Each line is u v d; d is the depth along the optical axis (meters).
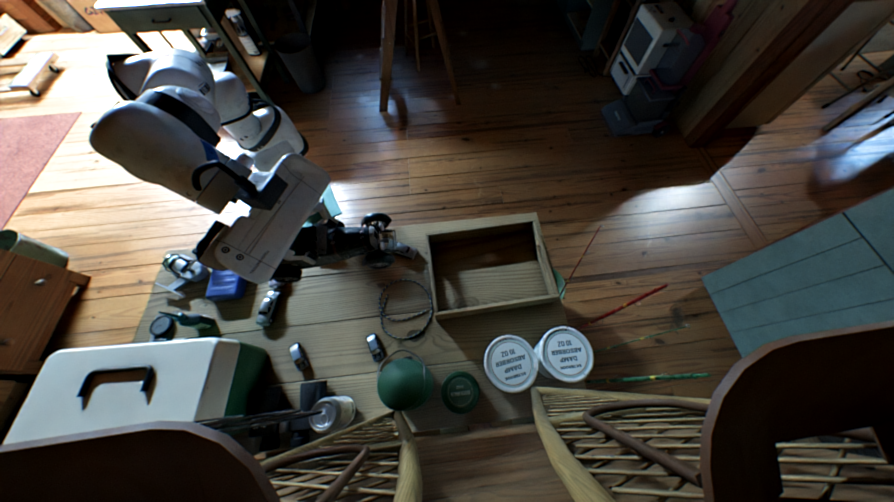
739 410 0.111
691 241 1.747
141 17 1.570
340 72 2.500
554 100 2.321
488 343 0.774
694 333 1.507
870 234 0.926
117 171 2.022
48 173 2.019
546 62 2.544
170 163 0.329
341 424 0.630
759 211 1.839
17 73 2.526
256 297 0.835
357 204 1.884
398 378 0.574
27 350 1.375
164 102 0.344
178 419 0.544
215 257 0.373
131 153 0.313
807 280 1.101
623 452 0.211
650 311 1.560
